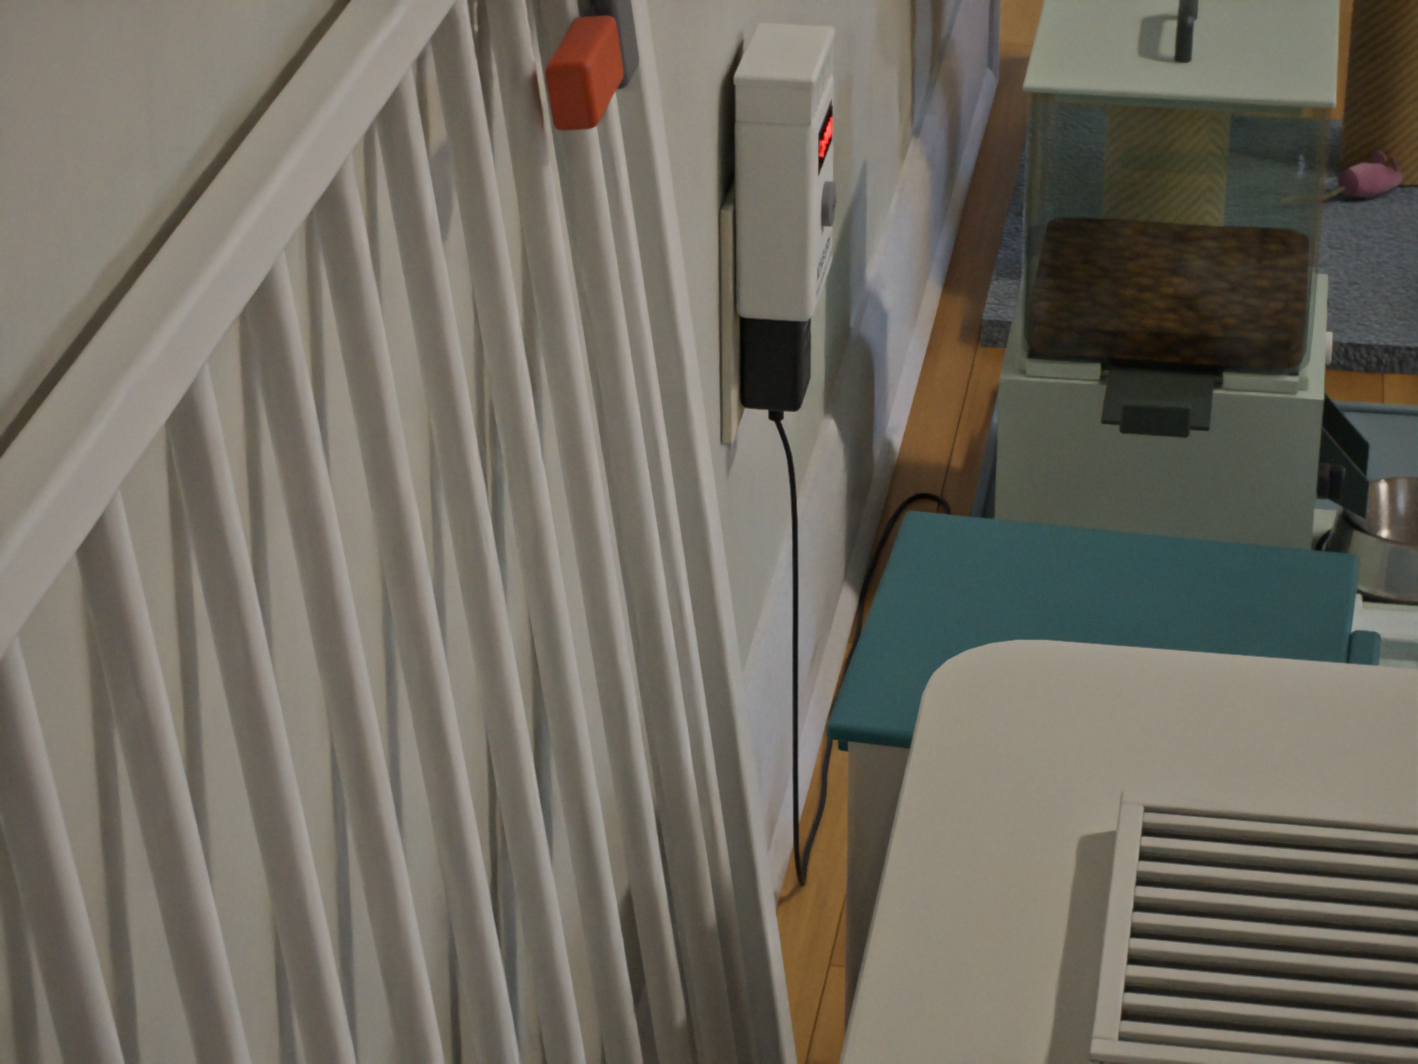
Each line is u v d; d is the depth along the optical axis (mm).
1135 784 1211
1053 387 2073
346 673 878
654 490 1214
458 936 988
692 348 1260
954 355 2483
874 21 2218
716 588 1291
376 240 1020
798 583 1783
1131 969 1089
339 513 1001
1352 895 1128
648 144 1211
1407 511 2213
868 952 1127
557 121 1066
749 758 1337
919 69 2517
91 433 706
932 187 2532
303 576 867
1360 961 1092
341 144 867
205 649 881
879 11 2242
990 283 2590
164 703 747
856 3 2118
